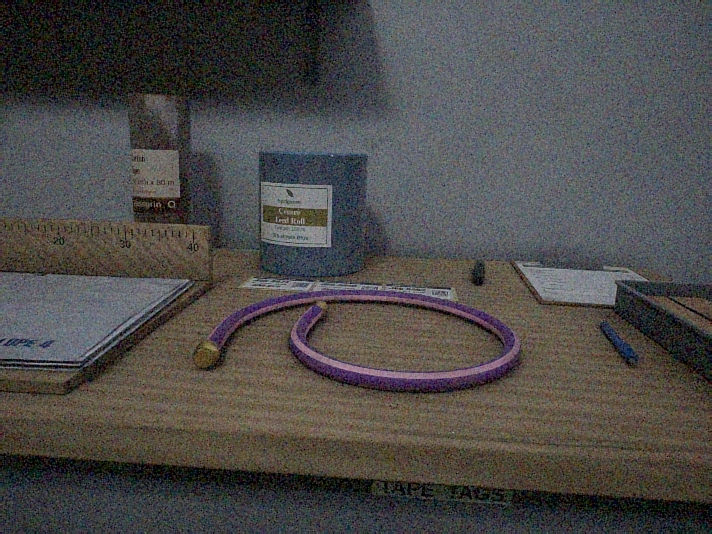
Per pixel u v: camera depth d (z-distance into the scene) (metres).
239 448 0.401
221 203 1.127
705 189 1.056
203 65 1.072
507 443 0.391
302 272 0.883
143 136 0.917
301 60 1.058
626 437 0.406
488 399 0.461
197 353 0.494
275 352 0.551
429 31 1.031
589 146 1.055
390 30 1.036
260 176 0.907
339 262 0.895
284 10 1.041
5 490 0.453
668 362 0.561
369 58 1.049
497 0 1.012
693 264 1.087
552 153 1.062
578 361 0.555
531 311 0.731
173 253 0.777
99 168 1.129
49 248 0.788
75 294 0.655
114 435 0.406
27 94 1.107
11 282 0.703
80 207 1.149
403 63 1.046
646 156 1.051
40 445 0.412
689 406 0.461
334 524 0.438
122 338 0.530
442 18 1.025
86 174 1.133
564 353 0.577
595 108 1.040
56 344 0.492
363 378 0.469
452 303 0.694
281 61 1.061
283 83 1.069
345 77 1.059
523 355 0.567
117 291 0.673
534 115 1.050
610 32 1.011
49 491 0.450
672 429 0.420
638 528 0.421
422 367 0.525
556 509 0.422
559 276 0.935
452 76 1.045
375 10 1.030
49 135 1.122
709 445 0.398
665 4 0.995
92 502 0.449
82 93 1.099
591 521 0.422
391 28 1.035
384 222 1.112
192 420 0.408
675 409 0.455
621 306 0.714
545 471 0.388
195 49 1.067
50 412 0.413
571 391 0.483
